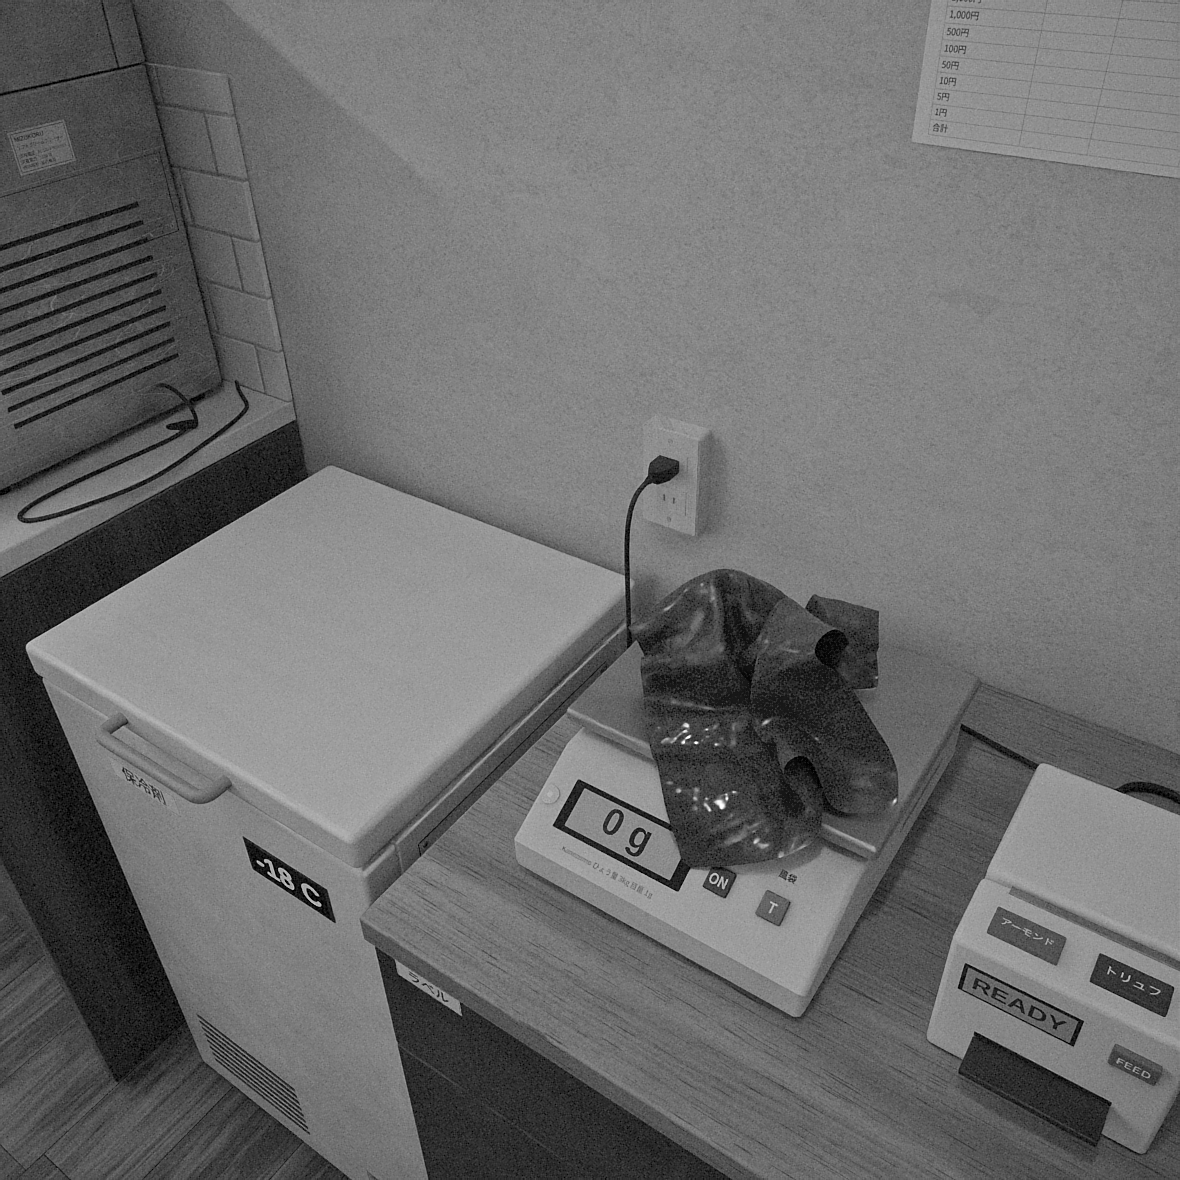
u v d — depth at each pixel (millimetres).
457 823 963
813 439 1071
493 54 1061
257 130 1303
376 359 1388
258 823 1060
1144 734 1024
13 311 1258
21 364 1286
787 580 1180
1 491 1336
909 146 880
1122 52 764
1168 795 963
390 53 1132
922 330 951
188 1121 1625
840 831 803
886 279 947
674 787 828
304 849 1027
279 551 1315
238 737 1057
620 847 863
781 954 790
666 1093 760
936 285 924
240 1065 1551
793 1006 785
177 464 1389
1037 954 698
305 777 1012
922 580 1081
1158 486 901
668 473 1138
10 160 1202
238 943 1281
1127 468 909
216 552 1316
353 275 1334
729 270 1031
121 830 1323
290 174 1309
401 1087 1206
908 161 886
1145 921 714
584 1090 821
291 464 1565
